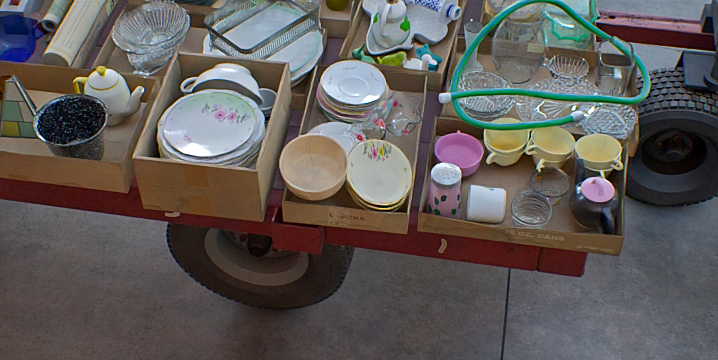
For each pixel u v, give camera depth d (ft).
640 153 10.413
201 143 7.133
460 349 9.539
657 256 10.283
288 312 9.827
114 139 7.740
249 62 7.615
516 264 7.325
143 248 10.365
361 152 7.341
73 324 9.737
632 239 10.433
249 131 7.145
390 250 7.458
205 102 7.373
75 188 7.570
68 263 10.236
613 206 6.965
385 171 7.323
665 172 10.500
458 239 7.235
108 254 10.313
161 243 10.409
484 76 8.235
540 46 8.255
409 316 9.793
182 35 8.593
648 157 10.556
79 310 9.847
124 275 10.133
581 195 6.993
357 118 7.626
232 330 9.688
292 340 9.610
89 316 9.800
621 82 8.184
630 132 7.799
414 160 7.603
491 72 8.269
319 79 8.148
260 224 7.500
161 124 7.221
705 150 10.273
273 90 7.783
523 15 8.245
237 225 7.556
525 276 10.116
